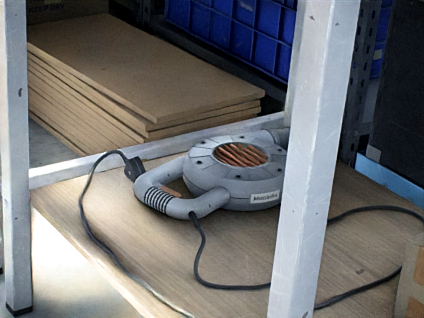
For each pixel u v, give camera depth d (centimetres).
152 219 134.1
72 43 207.1
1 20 123.6
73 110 196.9
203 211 131.0
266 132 152.2
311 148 75.6
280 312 84.3
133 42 210.7
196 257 122.4
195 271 120.7
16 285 142.7
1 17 123.4
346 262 127.3
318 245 81.4
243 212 138.0
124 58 200.7
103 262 122.8
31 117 214.6
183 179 146.3
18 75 127.4
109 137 186.1
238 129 176.4
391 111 160.7
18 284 142.9
